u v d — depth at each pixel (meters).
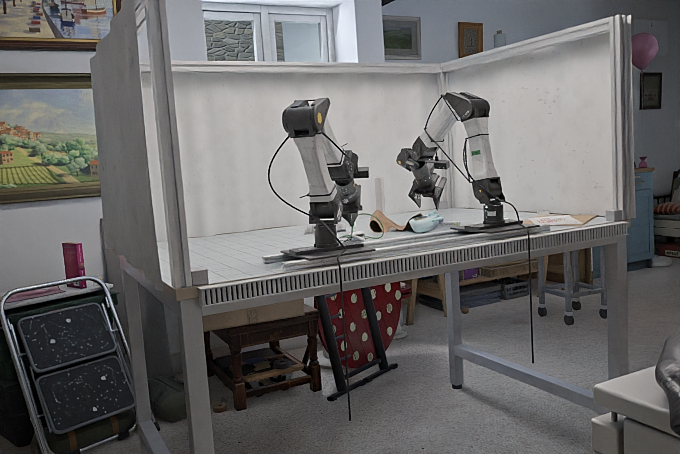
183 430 2.770
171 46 3.417
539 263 4.166
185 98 2.413
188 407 1.483
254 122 2.552
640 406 0.744
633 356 3.324
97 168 3.272
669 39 6.243
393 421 2.716
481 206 2.831
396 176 2.879
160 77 1.376
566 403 2.782
